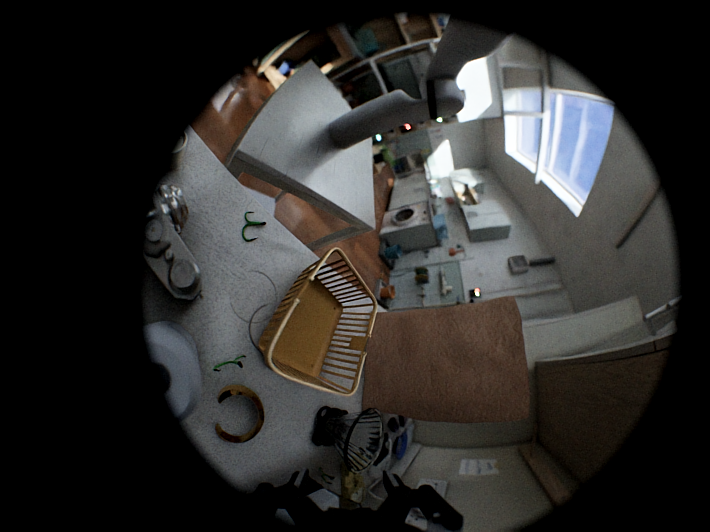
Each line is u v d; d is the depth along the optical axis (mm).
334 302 272
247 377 102
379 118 231
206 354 65
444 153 3350
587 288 1116
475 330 291
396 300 2402
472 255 2340
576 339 457
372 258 2165
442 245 2626
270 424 102
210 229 79
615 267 685
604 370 144
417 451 410
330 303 264
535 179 1602
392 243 2590
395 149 3305
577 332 468
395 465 313
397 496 52
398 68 645
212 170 63
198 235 66
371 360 334
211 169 62
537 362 478
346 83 650
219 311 90
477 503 125
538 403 403
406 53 476
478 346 274
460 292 2133
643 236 332
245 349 111
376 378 313
